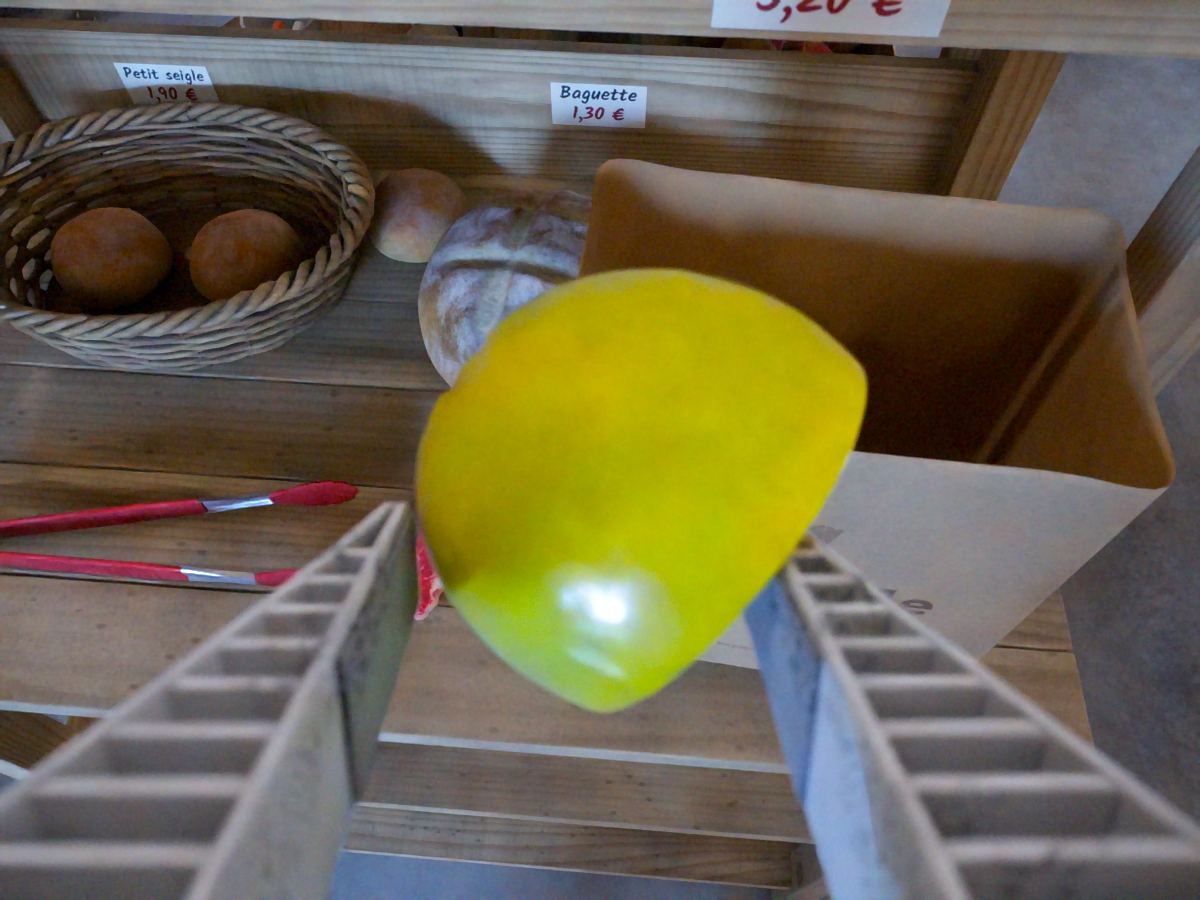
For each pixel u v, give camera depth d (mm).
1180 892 77
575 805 828
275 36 670
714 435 124
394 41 666
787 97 676
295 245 667
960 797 84
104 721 92
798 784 114
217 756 91
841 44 1062
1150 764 1347
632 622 125
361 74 688
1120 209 1996
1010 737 92
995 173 677
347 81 694
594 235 415
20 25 679
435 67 678
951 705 101
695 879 1120
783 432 126
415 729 510
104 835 84
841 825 99
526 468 129
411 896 1254
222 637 108
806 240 419
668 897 1252
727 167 736
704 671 528
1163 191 2027
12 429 623
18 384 644
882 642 109
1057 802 84
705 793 833
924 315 449
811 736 111
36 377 647
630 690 133
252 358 656
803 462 125
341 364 653
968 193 695
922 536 362
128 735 90
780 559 124
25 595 555
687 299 138
